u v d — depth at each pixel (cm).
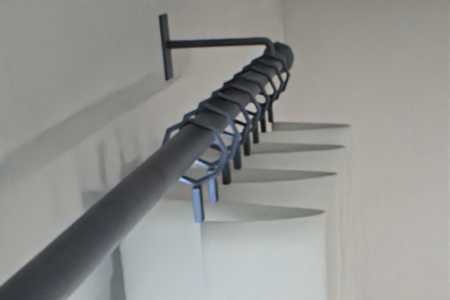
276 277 58.0
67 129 62.4
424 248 185.7
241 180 70.0
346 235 78.1
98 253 35.4
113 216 38.0
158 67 85.5
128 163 76.0
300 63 174.6
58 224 60.7
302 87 176.2
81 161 65.1
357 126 178.0
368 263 187.9
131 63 77.1
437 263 186.6
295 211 59.3
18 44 54.7
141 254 64.7
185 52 96.0
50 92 59.5
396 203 182.8
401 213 183.5
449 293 188.7
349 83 175.1
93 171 67.5
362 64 173.6
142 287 65.7
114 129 72.5
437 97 174.6
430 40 170.9
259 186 65.5
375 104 176.1
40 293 30.1
